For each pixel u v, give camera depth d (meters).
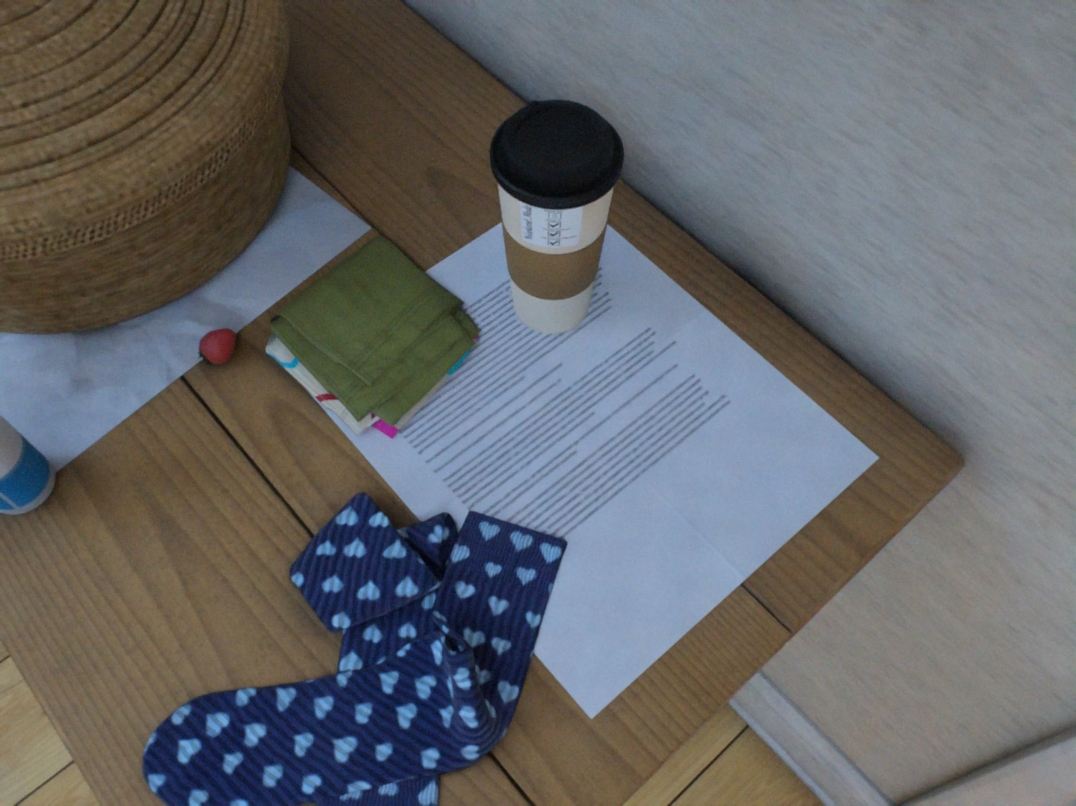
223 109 0.626
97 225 0.598
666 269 0.748
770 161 0.671
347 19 0.894
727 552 0.629
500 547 0.625
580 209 0.589
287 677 0.586
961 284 0.602
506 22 0.825
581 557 0.627
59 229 0.588
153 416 0.678
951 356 0.646
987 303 0.595
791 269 0.722
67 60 0.595
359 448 0.666
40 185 0.581
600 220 0.617
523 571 0.617
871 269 0.656
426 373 0.685
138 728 0.570
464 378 0.696
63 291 0.654
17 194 0.579
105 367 0.698
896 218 0.612
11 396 0.685
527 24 0.802
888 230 0.623
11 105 0.582
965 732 0.927
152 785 0.551
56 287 0.649
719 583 0.619
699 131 0.711
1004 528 0.707
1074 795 0.814
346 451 0.665
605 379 0.696
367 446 0.667
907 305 0.650
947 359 0.650
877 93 0.566
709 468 0.660
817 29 0.573
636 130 0.771
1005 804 0.906
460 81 0.853
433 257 0.752
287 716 0.571
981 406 0.651
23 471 0.612
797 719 1.222
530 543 0.627
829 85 0.591
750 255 0.751
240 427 0.674
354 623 0.588
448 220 0.771
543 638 0.599
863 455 0.666
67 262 0.631
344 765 0.553
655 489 0.652
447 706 0.567
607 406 0.685
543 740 0.569
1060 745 0.779
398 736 0.562
